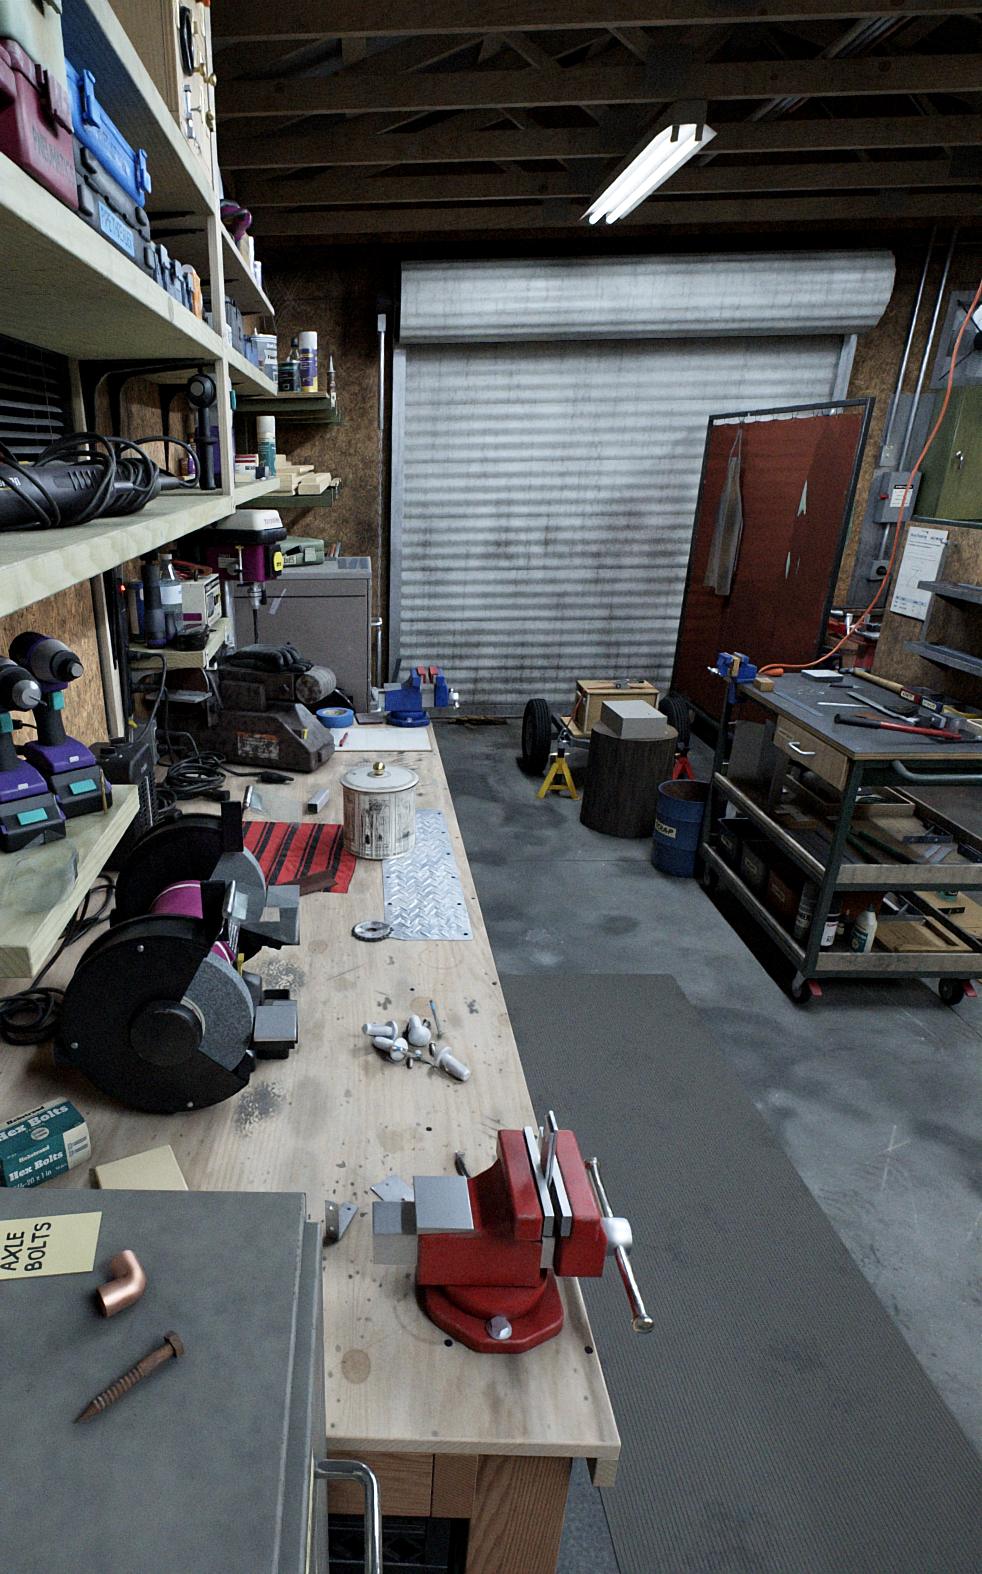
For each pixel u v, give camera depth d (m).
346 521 5.597
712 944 3.214
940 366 5.124
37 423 1.676
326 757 2.391
